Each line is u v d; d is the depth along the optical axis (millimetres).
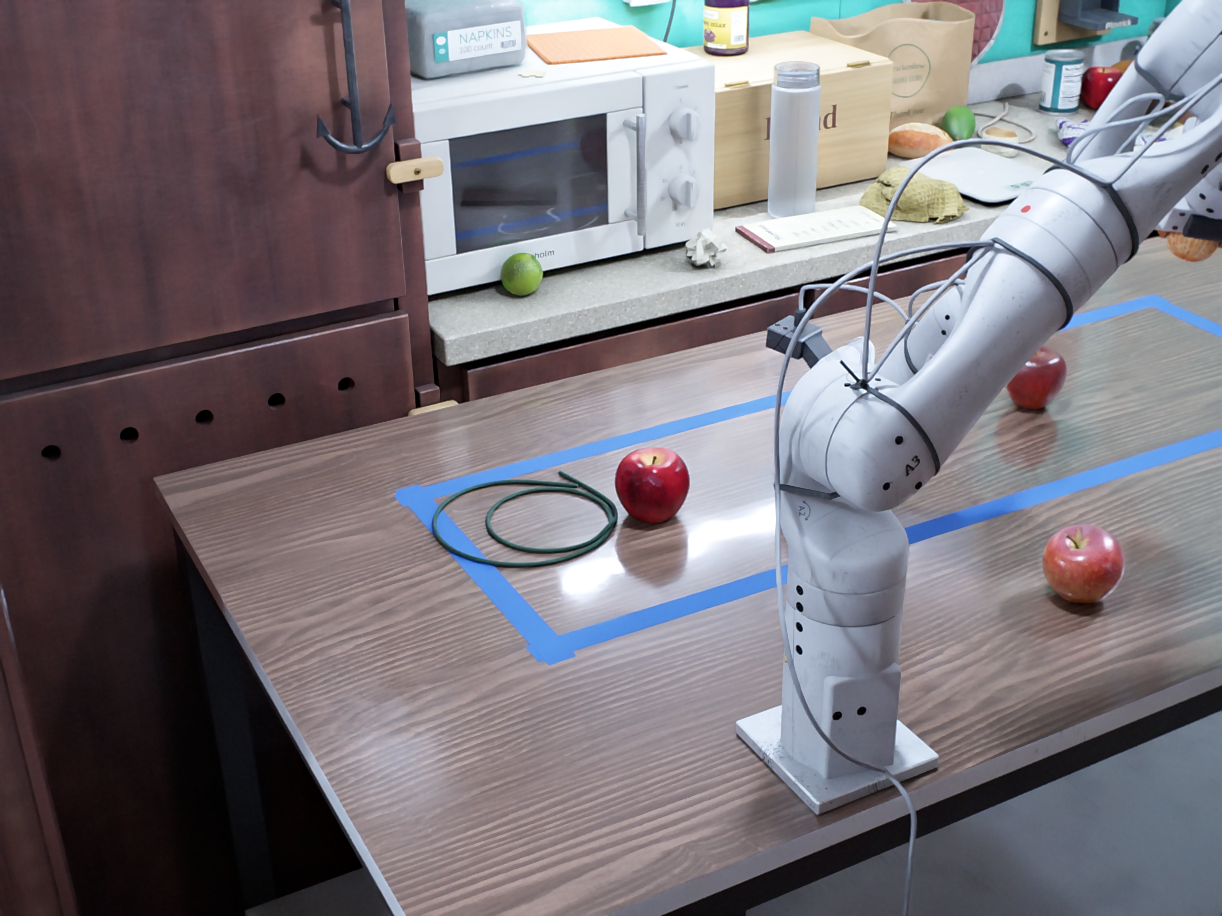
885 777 1241
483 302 2026
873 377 1107
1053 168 1171
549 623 1465
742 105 2270
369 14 1718
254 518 1649
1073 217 1131
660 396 1897
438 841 1202
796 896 1987
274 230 1768
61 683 1872
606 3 2402
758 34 2560
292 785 2105
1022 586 1508
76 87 1599
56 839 1346
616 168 2071
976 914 1954
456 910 1137
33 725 1292
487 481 1713
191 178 1697
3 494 1740
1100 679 1373
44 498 1765
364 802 1244
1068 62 2706
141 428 1787
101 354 1728
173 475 1738
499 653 1423
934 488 1683
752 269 2116
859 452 1091
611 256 2126
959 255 2307
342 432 1825
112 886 2029
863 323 2086
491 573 1544
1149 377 1922
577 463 1747
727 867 1174
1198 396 1872
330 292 1833
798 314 1568
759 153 2320
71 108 1605
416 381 1963
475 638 1445
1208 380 1911
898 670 1210
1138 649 1412
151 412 1785
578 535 1607
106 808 1975
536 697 1363
